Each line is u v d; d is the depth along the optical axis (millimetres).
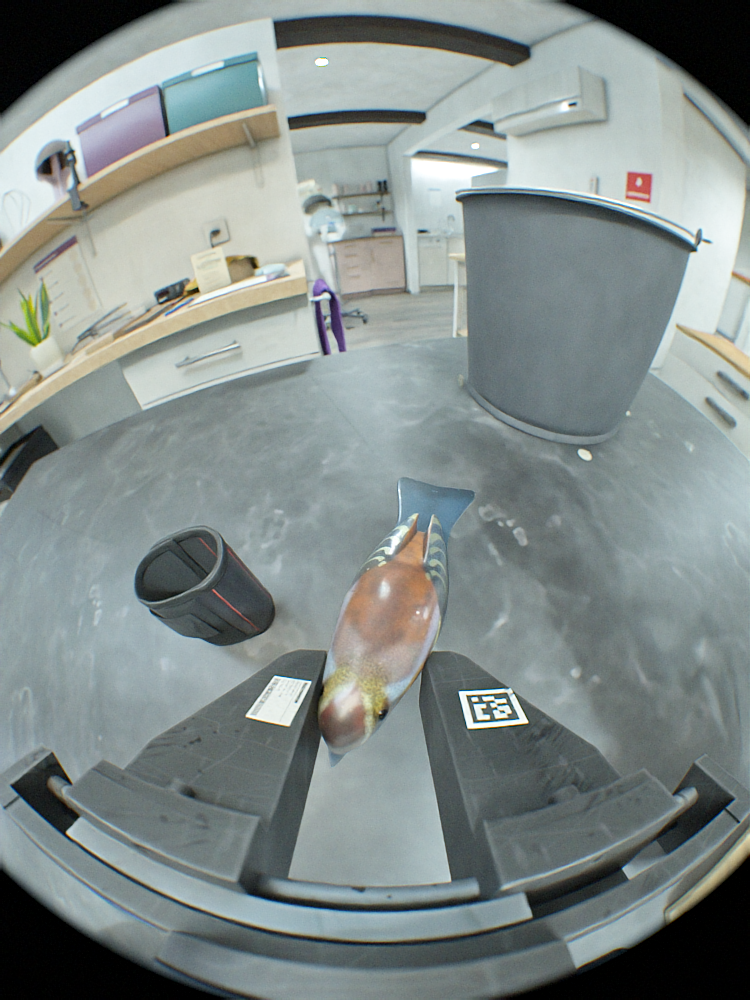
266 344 643
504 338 279
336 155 2481
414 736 154
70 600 232
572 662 168
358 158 2558
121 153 308
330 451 349
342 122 1488
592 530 239
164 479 353
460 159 2415
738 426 554
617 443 314
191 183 595
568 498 267
